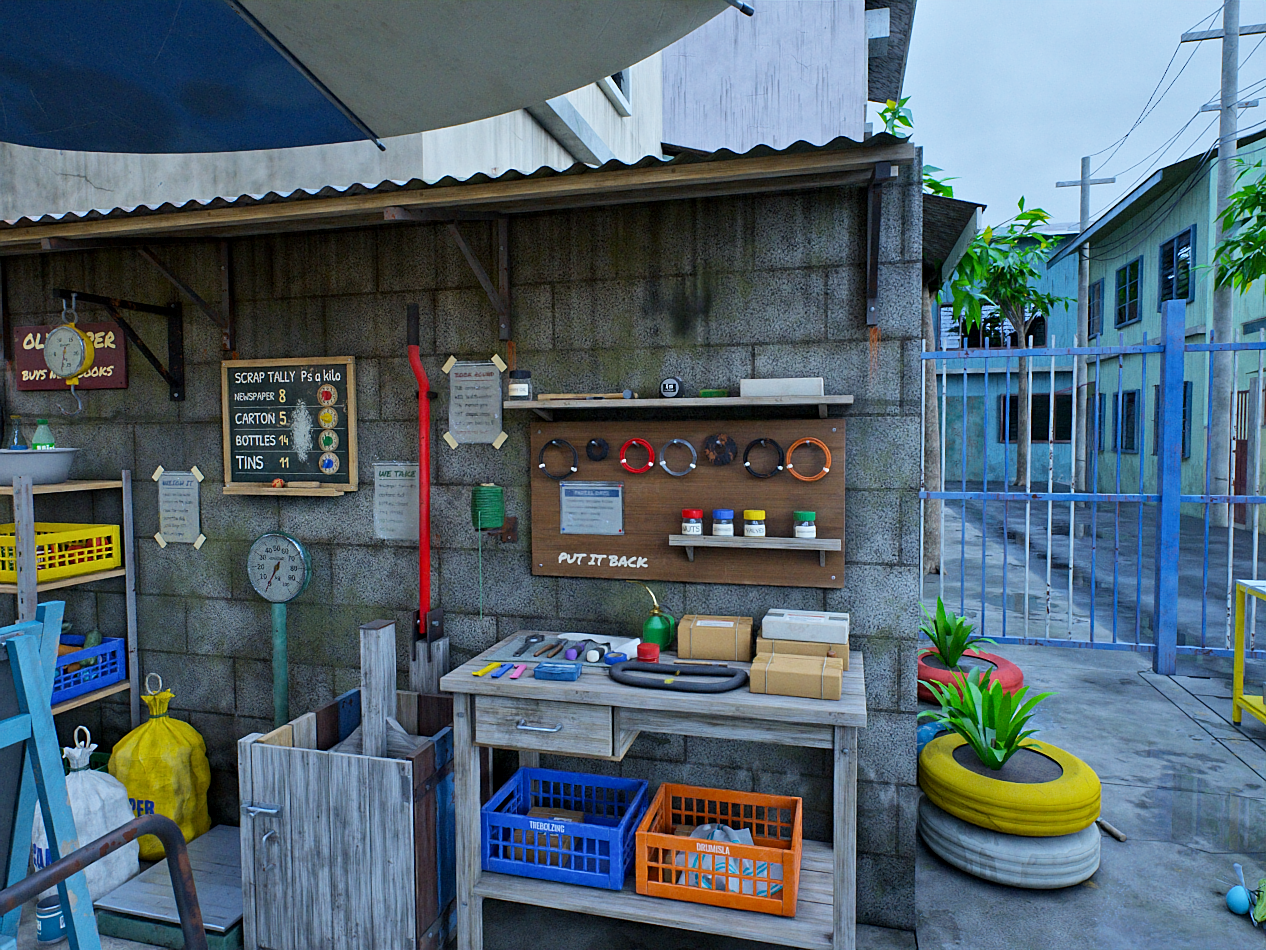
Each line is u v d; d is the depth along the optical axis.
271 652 2.785
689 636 2.180
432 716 2.498
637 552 2.399
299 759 2.091
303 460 2.697
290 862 2.115
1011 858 2.420
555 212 2.434
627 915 1.959
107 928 2.255
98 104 1.037
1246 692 4.263
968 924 2.285
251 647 2.807
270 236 2.704
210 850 2.540
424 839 2.077
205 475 2.823
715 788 2.257
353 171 2.778
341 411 2.649
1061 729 3.757
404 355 2.593
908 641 2.223
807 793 2.318
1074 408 4.664
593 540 2.434
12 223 2.068
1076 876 2.422
